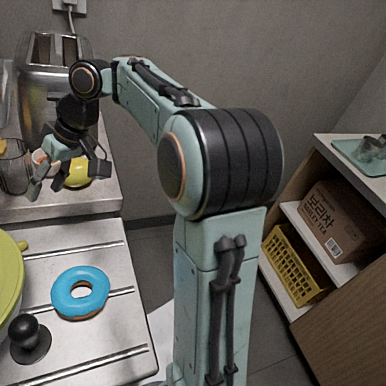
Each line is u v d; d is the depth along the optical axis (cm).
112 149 117.1
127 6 80.8
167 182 16.4
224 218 15.9
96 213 62.9
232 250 17.1
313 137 106.9
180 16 87.8
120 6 80.2
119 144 116.5
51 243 54.8
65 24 78.8
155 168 134.0
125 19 83.2
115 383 41.1
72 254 54.2
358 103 143.9
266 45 105.7
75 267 49.1
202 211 15.2
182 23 89.6
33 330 36.4
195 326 19.0
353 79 135.2
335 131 157.8
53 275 50.4
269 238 151.9
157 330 61.3
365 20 112.2
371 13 110.7
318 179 130.8
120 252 57.1
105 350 43.9
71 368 40.9
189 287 19.0
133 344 45.5
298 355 133.0
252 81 115.9
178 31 91.0
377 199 86.2
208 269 16.8
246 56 106.3
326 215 116.7
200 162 14.0
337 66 125.5
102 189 61.2
